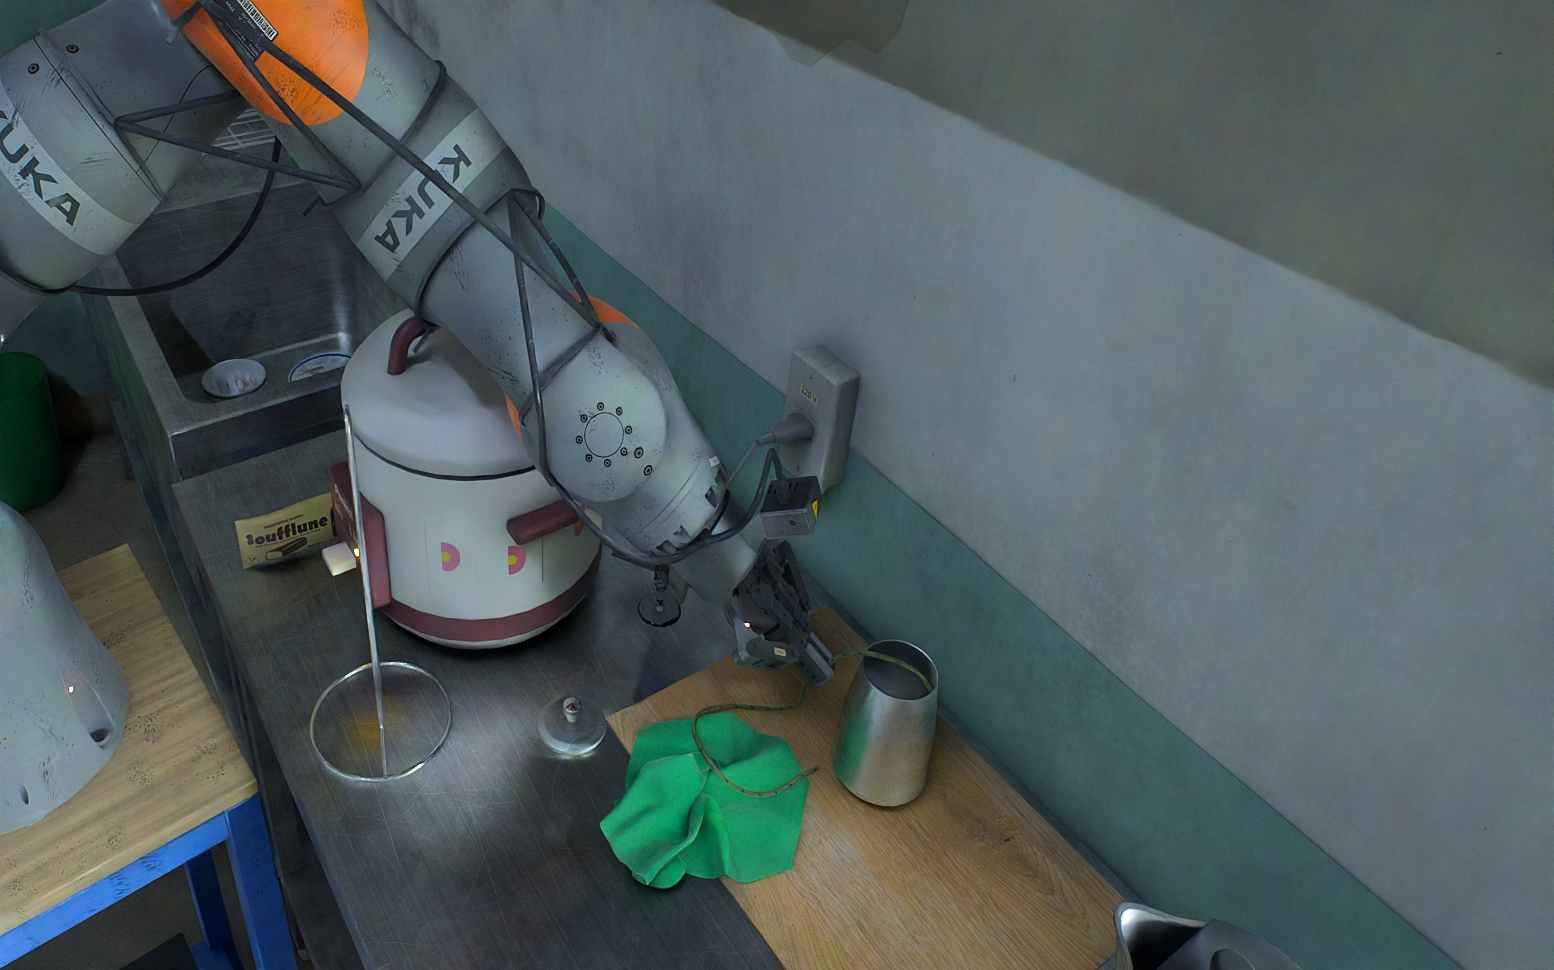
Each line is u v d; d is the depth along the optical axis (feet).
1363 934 2.478
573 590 3.609
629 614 3.803
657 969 2.804
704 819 3.090
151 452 5.611
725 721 3.371
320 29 2.361
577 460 2.633
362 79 2.435
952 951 2.862
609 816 3.117
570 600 3.615
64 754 3.240
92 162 2.509
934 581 3.436
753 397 4.039
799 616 3.097
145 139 2.586
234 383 6.482
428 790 3.202
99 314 6.370
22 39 7.756
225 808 3.326
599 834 3.111
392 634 3.683
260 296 6.718
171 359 6.569
